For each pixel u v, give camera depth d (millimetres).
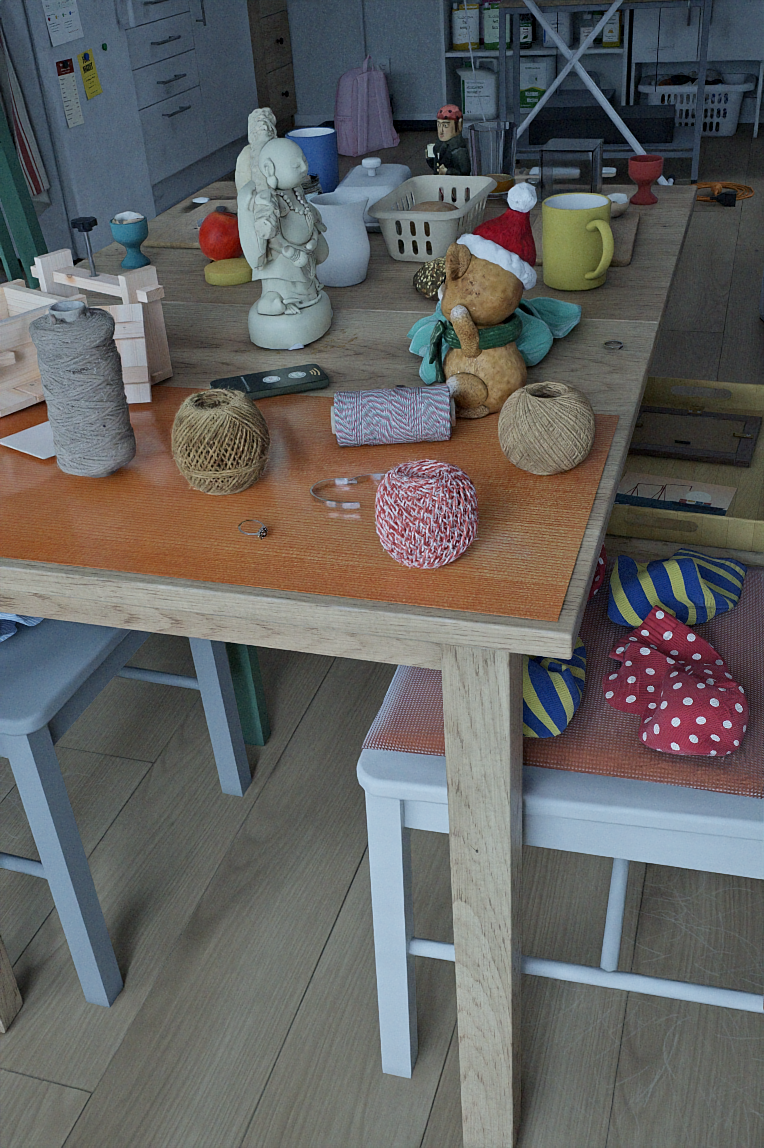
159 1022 1396
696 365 3046
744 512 1449
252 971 1452
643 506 1477
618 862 1296
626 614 1167
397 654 922
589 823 1058
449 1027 1365
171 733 1868
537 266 1429
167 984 1443
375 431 987
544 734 1031
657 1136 1233
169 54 4615
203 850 1638
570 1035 1345
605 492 916
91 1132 1278
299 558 855
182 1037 1376
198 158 4943
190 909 1546
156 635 2113
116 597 856
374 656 930
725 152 5106
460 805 965
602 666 1130
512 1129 1188
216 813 1701
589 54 5660
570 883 1543
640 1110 1260
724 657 1133
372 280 1423
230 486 936
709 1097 1268
